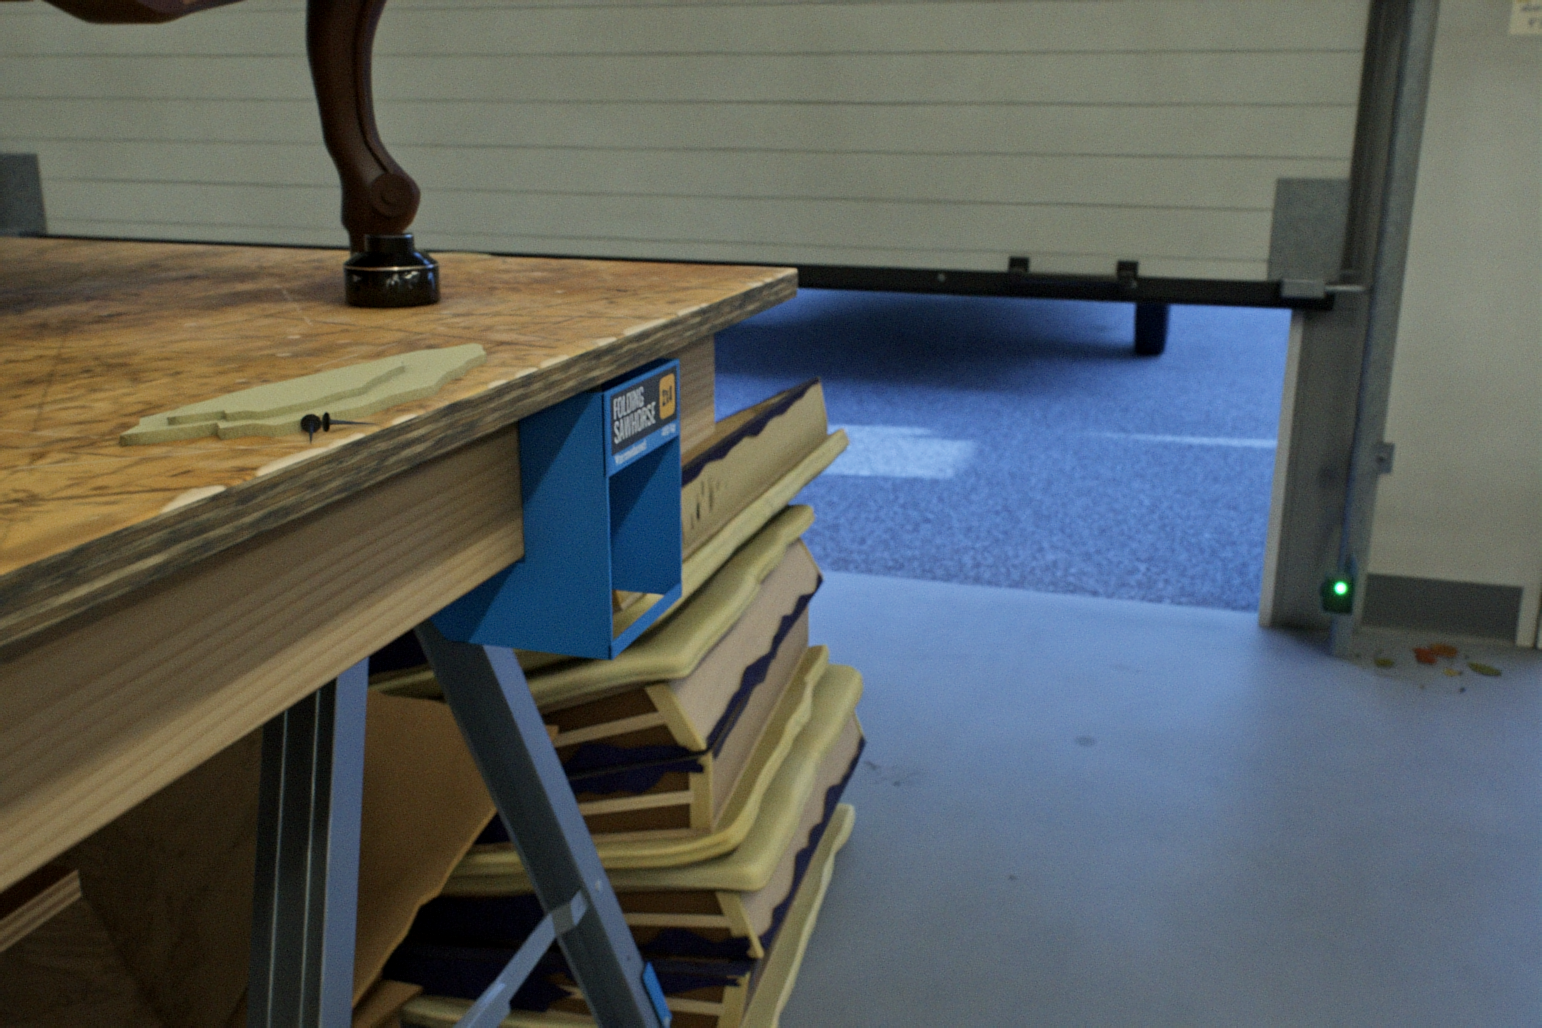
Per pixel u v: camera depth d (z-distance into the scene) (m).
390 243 0.747
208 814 1.201
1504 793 1.794
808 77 2.300
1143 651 2.255
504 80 2.451
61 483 0.400
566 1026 1.291
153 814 1.219
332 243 2.629
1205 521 2.969
